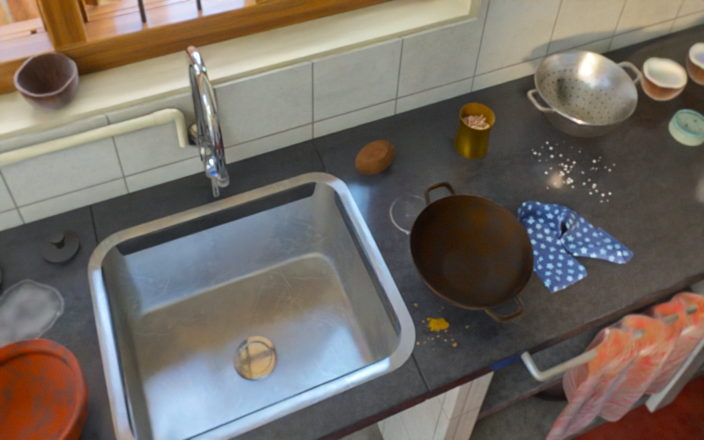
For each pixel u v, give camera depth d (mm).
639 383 1273
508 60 1512
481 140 1372
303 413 1056
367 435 1885
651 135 1469
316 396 1073
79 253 1221
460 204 1261
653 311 1231
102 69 1224
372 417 1064
